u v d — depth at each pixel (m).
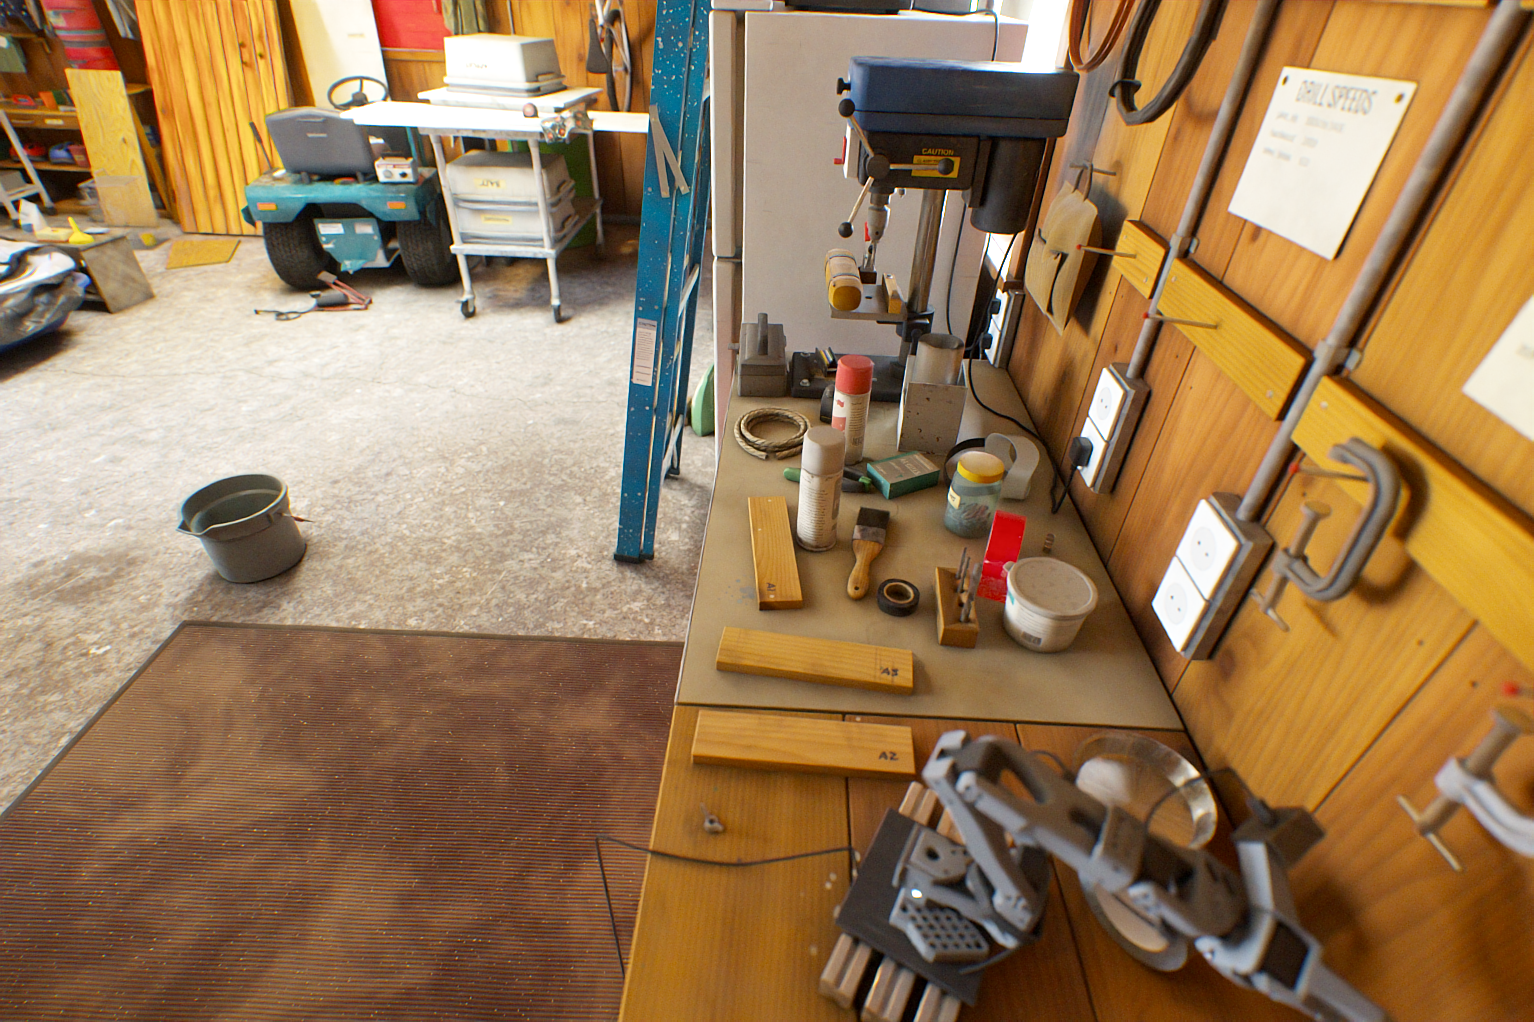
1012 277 1.690
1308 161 0.758
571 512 2.767
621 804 1.811
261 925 1.560
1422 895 0.588
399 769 1.868
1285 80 0.797
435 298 4.433
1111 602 1.110
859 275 1.613
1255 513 0.805
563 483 2.918
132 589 2.362
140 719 1.962
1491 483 0.548
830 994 0.663
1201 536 0.851
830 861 0.774
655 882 0.750
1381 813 0.631
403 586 2.414
